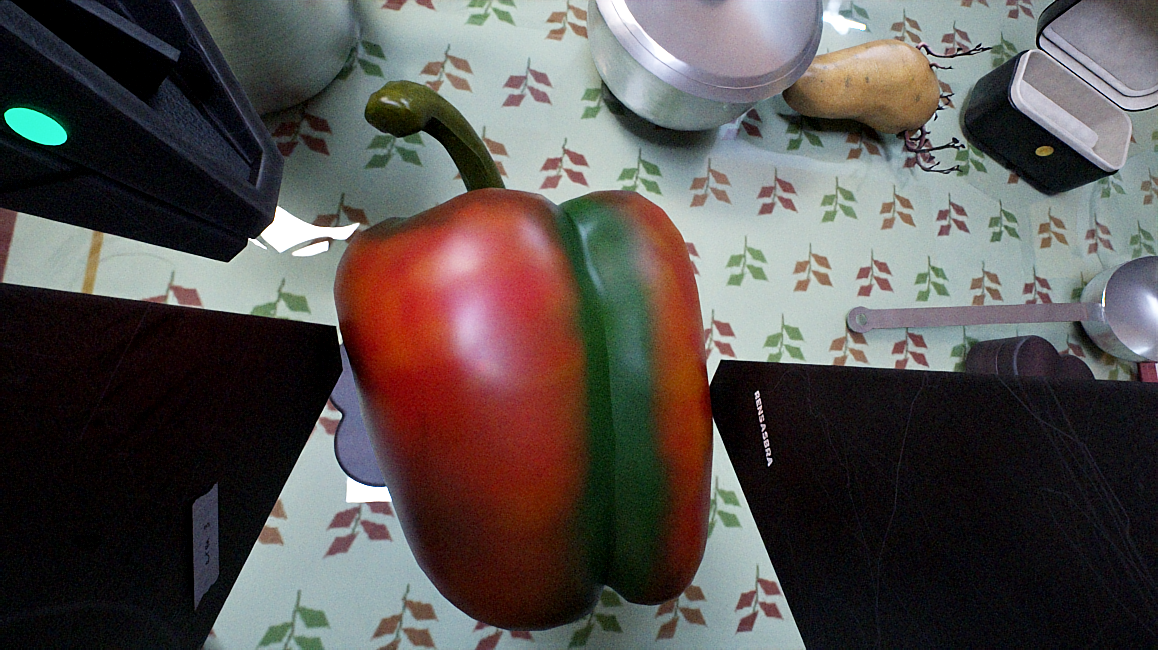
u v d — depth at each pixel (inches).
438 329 2.84
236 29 8.20
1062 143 13.92
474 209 3.07
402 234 3.07
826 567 2.55
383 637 9.62
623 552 3.46
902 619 2.07
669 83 9.61
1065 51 14.52
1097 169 14.10
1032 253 15.17
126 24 2.02
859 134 14.37
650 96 10.42
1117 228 16.21
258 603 9.25
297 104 10.51
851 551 2.39
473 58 12.00
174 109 2.30
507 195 3.20
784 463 3.01
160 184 2.13
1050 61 14.19
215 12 7.77
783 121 13.82
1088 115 14.97
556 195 11.92
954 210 14.73
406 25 11.74
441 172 11.36
